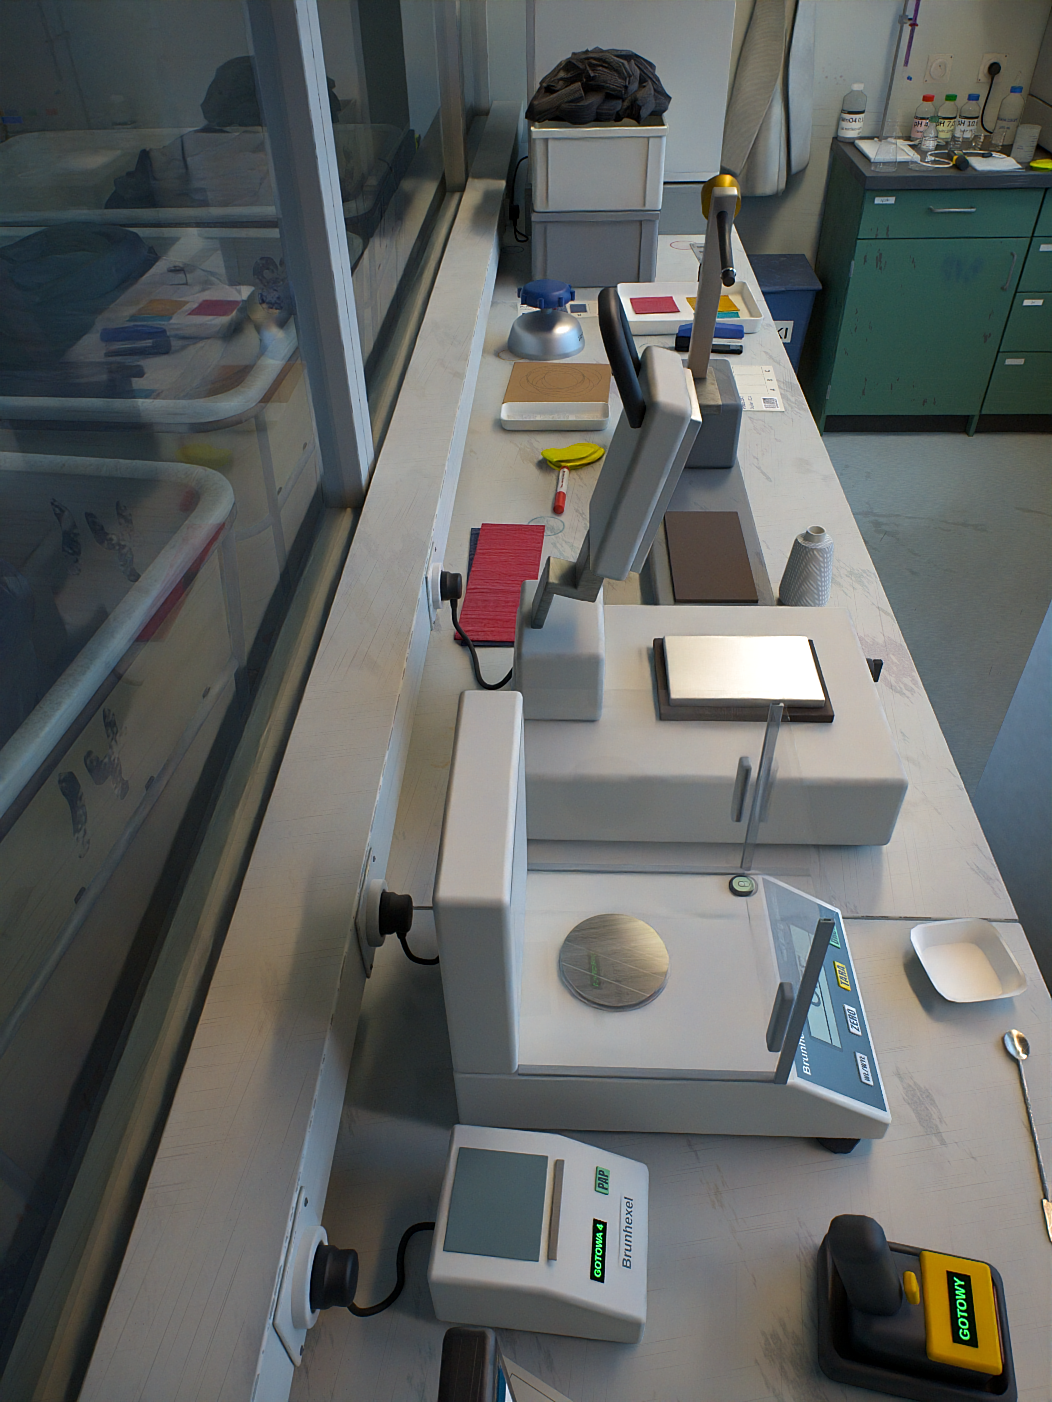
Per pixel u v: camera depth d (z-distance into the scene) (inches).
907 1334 26.19
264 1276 24.74
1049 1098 33.07
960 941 37.68
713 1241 29.92
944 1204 30.59
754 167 136.85
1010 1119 32.56
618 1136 32.41
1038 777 61.47
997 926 38.29
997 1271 28.13
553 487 65.06
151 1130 29.21
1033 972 36.72
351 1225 30.49
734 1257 29.57
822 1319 27.40
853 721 40.91
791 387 76.05
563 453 67.17
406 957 37.80
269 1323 23.99
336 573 51.42
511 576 56.85
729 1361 27.56
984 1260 29.36
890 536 125.71
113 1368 23.31
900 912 38.89
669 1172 31.50
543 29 94.95
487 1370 15.13
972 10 128.81
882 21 129.98
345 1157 32.08
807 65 130.60
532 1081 30.10
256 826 38.21
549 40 95.51
